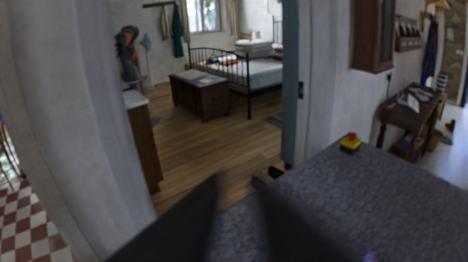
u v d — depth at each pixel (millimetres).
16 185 2190
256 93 3336
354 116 1407
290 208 106
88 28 461
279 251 75
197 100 3301
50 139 497
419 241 543
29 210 1846
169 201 2054
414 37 1766
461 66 3298
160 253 76
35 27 387
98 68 511
